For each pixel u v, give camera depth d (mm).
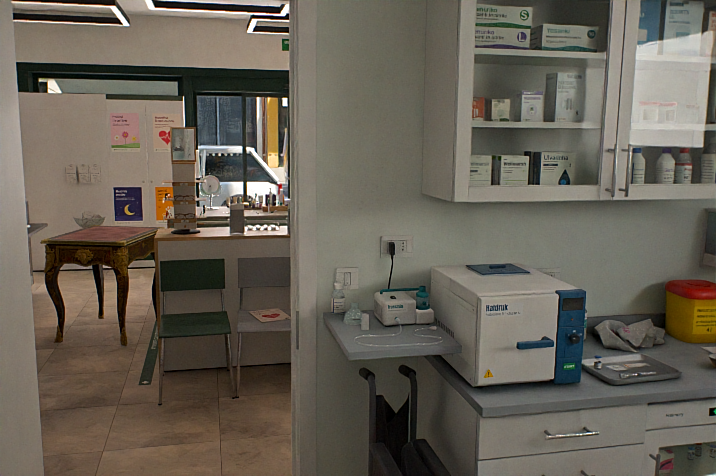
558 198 2127
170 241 4443
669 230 2611
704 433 2109
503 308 1933
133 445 3532
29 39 7657
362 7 2215
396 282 2394
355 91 2254
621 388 2021
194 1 7020
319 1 2182
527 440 1940
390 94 2282
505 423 1915
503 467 1937
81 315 5970
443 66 2107
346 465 2464
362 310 2383
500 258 2470
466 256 2439
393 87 2281
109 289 6944
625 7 2081
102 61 7863
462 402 2017
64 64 7767
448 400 2137
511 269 2253
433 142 2218
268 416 3907
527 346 1928
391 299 2189
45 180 7606
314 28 2182
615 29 2079
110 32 7833
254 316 4372
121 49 7888
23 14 7128
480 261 2454
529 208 2464
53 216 7685
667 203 2590
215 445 3542
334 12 2198
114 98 7627
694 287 2457
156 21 7924
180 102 7795
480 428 1899
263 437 3640
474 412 1927
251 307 4634
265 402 4108
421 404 2415
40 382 4390
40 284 7132
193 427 3753
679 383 2067
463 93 2003
